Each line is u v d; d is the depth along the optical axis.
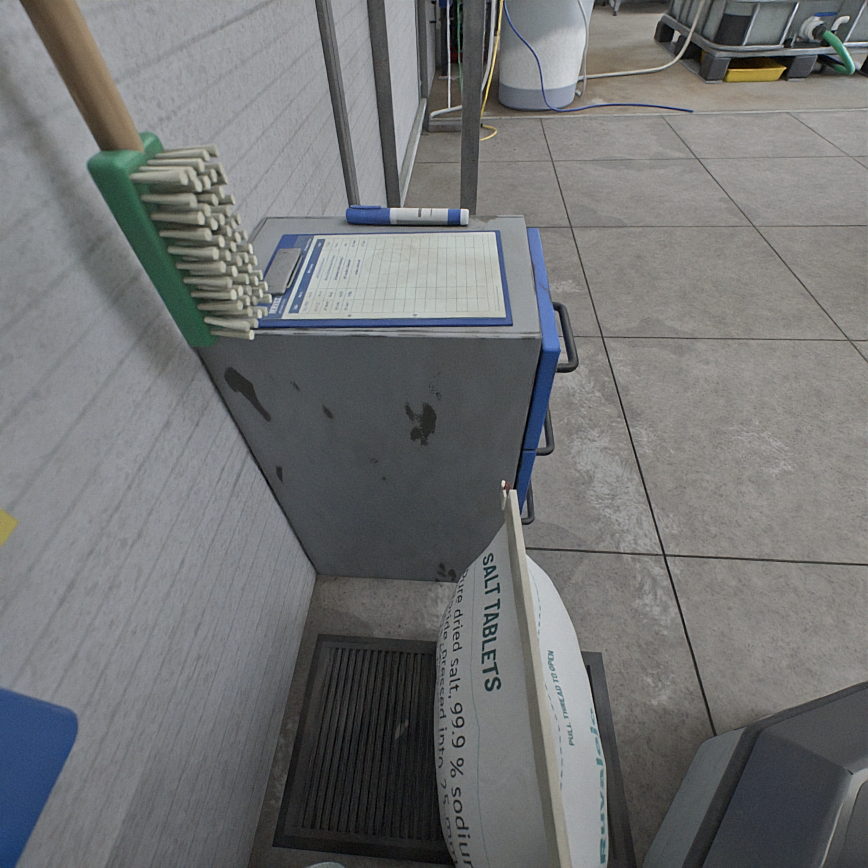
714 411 0.993
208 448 0.437
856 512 0.822
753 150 1.936
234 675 0.503
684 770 0.593
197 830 0.438
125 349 0.326
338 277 0.431
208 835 0.458
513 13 2.139
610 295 1.290
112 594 0.321
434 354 0.390
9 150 0.240
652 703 0.643
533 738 0.318
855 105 2.257
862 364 1.069
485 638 0.402
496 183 1.820
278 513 0.612
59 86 0.268
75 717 0.216
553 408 1.018
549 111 2.386
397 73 1.495
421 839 0.554
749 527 0.812
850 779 0.381
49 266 0.265
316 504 0.600
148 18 0.340
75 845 0.295
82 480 0.292
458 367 0.399
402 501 0.578
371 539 0.666
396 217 0.494
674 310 1.233
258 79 0.518
